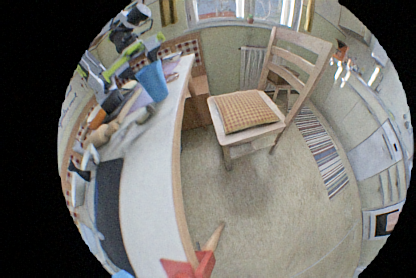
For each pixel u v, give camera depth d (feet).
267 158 3.124
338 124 3.173
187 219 2.264
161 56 1.912
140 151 0.487
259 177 2.853
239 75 3.590
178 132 0.605
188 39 1.817
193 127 3.667
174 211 0.358
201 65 2.765
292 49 2.620
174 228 0.314
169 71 1.092
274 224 2.207
